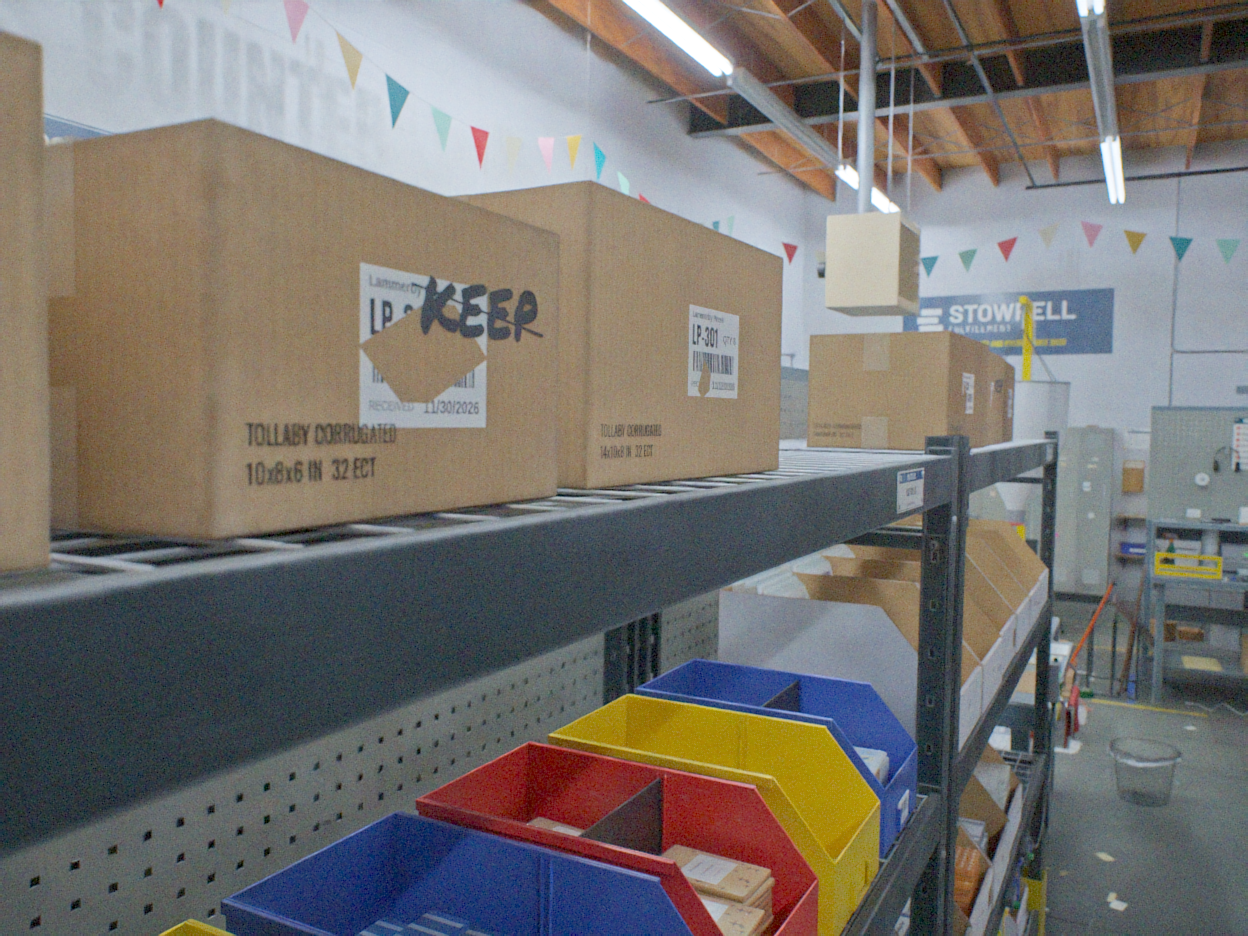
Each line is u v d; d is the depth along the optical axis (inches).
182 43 168.37
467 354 20.61
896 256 240.46
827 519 36.87
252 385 15.59
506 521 18.67
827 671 71.21
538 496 23.42
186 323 15.14
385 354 18.32
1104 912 147.43
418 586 16.16
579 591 20.79
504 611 18.37
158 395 15.49
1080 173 413.19
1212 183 391.12
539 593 19.42
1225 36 274.17
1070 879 157.96
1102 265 410.58
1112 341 409.80
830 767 51.25
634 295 28.90
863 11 257.90
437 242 19.61
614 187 303.98
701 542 26.44
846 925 44.98
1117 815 184.18
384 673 15.51
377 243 18.05
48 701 10.74
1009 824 98.60
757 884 40.26
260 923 31.32
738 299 35.21
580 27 282.79
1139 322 404.95
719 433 34.28
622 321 28.35
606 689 71.89
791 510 33.07
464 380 20.56
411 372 19.01
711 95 329.86
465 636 17.34
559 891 35.91
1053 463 129.53
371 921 38.51
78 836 36.59
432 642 16.53
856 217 244.69
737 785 43.12
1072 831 176.62
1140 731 235.04
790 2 253.22
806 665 71.94
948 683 61.82
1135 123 343.66
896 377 70.41
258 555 13.73
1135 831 177.04
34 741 10.62
